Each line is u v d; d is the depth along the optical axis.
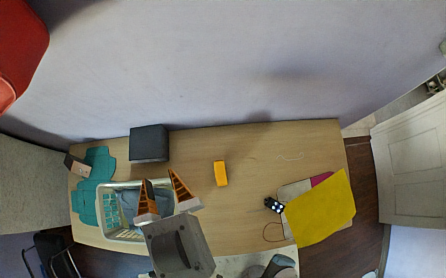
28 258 0.637
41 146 0.510
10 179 0.264
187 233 0.175
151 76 0.273
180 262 0.144
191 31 0.190
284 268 0.409
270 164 0.550
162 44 0.204
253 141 0.567
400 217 0.861
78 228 0.485
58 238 0.693
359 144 1.336
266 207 0.518
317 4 0.140
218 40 0.213
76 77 0.212
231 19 0.176
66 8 0.087
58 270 0.609
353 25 0.159
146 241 0.172
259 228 0.505
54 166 0.548
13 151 0.295
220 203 0.523
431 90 1.477
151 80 0.285
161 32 0.181
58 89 0.220
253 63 0.272
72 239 1.110
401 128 0.899
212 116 0.498
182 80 0.303
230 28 0.191
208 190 0.532
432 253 0.389
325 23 0.169
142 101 0.355
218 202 0.524
